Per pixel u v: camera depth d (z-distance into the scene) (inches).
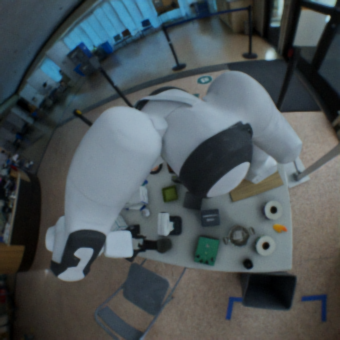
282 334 19.59
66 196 6.34
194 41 119.94
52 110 257.98
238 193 23.93
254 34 90.32
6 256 59.89
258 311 27.28
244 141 5.15
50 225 88.02
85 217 6.27
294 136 10.15
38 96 333.29
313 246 28.78
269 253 16.22
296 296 24.11
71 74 249.96
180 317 35.76
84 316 46.47
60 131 155.73
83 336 40.26
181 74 95.97
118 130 4.86
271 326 22.61
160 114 6.80
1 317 53.03
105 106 121.76
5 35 59.58
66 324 46.29
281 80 59.35
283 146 10.56
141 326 37.63
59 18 130.81
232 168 4.91
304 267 27.38
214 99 6.95
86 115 133.82
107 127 4.87
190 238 24.31
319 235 29.12
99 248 7.07
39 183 125.56
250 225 20.98
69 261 6.74
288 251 16.03
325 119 41.27
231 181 5.32
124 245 16.61
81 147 5.47
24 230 79.29
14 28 62.93
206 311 34.08
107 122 4.92
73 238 5.95
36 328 49.96
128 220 30.94
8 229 65.94
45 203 103.79
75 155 5.79
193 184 5.68
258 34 87.20
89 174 5.32
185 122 5.95
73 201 6.07
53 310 53.65
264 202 21.47
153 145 5.72
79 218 6.18
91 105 140.37
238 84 5.99
